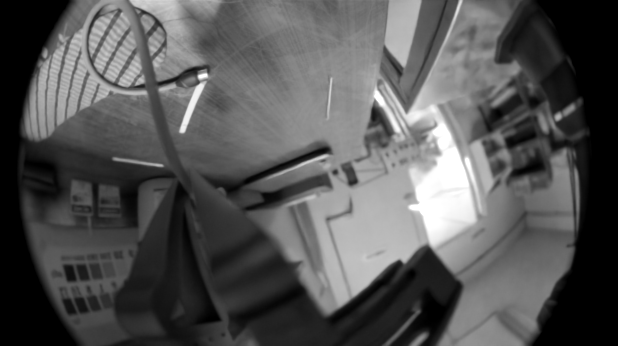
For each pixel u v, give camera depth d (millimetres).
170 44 70
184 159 233
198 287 52
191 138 191
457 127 1585
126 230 228
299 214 1486
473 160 1427
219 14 69
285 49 120
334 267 1724
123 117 96
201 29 74
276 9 81
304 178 588
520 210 975
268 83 156
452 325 708
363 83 199
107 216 159
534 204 697
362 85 203
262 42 106
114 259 160
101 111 69
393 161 1223
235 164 333
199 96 134
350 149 508
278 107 202
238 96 158
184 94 122
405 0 583
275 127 248
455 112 1533
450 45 103
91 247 111
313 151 417
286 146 333
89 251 101
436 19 89
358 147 515
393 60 271
